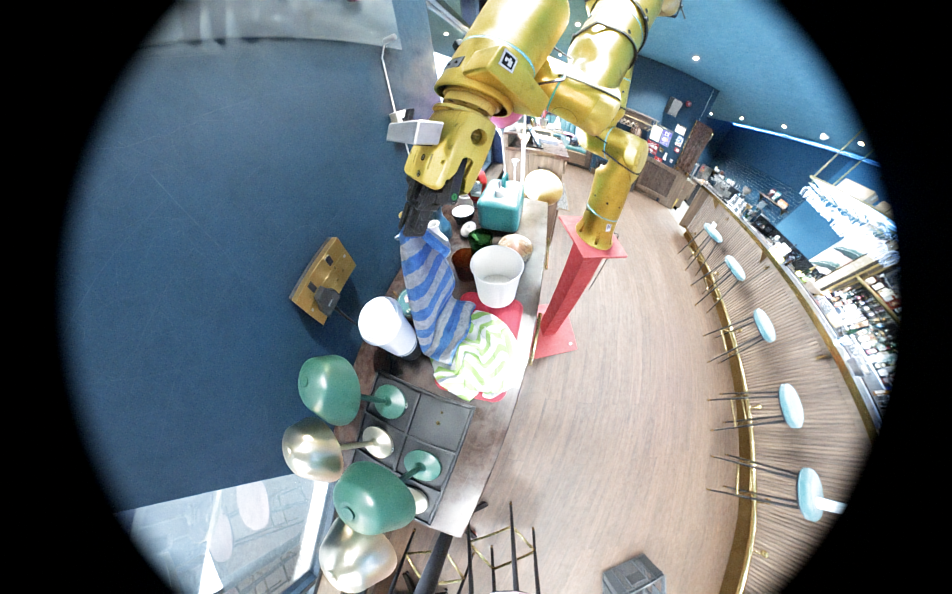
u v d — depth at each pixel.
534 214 0.680
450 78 0.092
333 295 0.285
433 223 0.511
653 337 1.198
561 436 0.960
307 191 0.204
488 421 0.355
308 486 0.238
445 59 0.400
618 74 0.081
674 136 1.197
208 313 0.070
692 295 1.323
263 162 0.098
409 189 0.211
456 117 0.129
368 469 0.132
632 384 1.043
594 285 1.537
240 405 0.100
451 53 0.397
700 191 1.168
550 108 0.171
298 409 0.228
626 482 0.600
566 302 0.941
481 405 0.375
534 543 0.390
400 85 0.245
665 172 1.846
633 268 1.604
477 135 0.147
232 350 0.105
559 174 1.067
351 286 0.401
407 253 0.258
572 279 0.785
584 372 1.178
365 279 0.447
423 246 0.280
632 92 1.042
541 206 0.709
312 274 0.245
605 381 1.111
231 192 0.072
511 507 0.645
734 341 0.700
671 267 1.575
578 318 1.398
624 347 1.215
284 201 0.165
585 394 1.092
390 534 0.491
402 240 0.241
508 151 1.040
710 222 1.190
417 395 0.373
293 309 0.239
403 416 0.353
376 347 0.458
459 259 0.538
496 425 0.348
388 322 0.301
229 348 0.100
